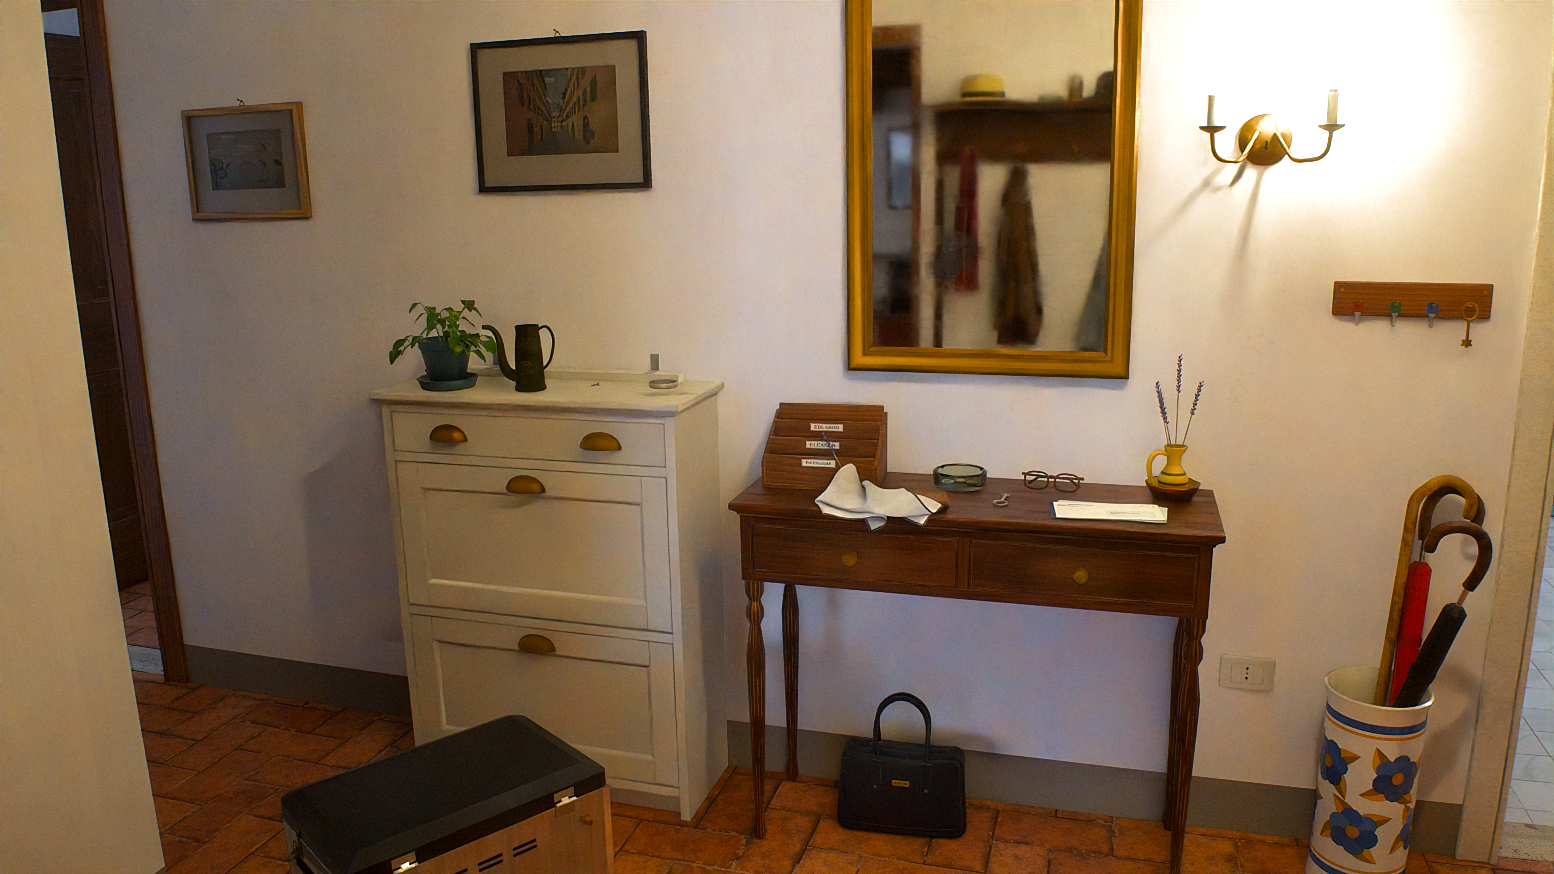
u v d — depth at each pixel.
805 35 2.497
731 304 2.681
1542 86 2.087
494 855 1.884
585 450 2.563
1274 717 2.496
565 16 2.656
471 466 2.665
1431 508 2.264
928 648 2.712
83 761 2.091
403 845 1.779
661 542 2.554
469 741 2.102
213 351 3.183
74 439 2.051
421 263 2.914
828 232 2.575
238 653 3.395
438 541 2.748
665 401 2.486
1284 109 2.237
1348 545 2.373
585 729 2.733
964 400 2.561
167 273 3.177
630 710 2.682
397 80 2.825
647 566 2.577
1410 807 2.232
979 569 2.300
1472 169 2.155
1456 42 2.118
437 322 2.647
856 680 2.787
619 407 2.490
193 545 3.360
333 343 3.050
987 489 2.473
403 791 1.926
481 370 2.868
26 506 1.959
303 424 3.137
